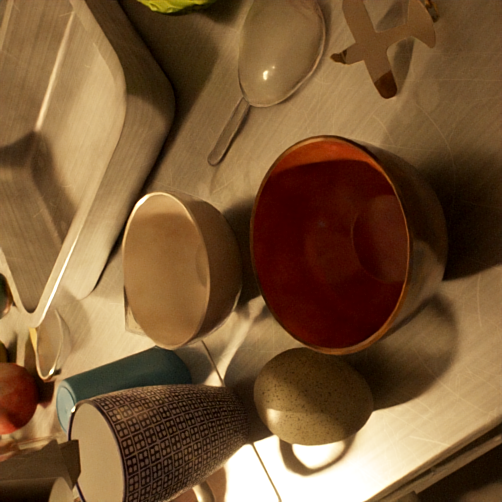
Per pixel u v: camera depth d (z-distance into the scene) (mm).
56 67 685
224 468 502
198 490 448
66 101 681
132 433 395
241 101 456
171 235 499
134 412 407
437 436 346
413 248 273
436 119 334
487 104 311
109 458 462
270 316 447
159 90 501
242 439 464
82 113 653
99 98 622
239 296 441
